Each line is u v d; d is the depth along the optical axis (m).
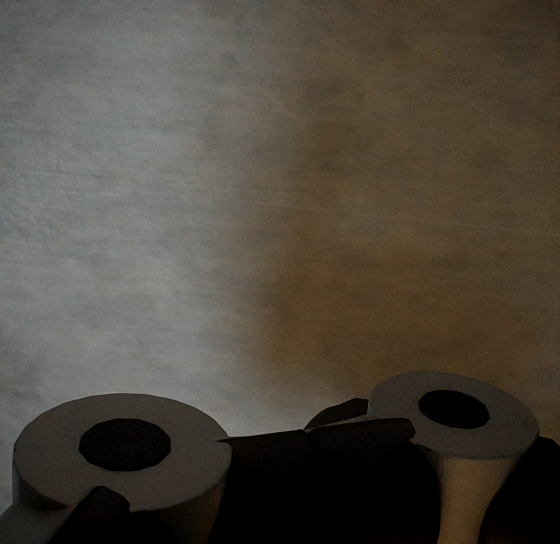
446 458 0.100
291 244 0.203
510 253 0.192
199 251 0.209
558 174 0.190
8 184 0.220
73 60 0.216
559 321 0.190
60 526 0.079
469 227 0.194
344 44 0.201
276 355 0.204
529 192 0.191
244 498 0.091
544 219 0.191
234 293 0.207
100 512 0.081
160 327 0.211
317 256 0.202
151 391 0.211
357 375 0.200
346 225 0.201
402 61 0.198
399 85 0.198
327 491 0.095
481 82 0.194
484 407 0.109
